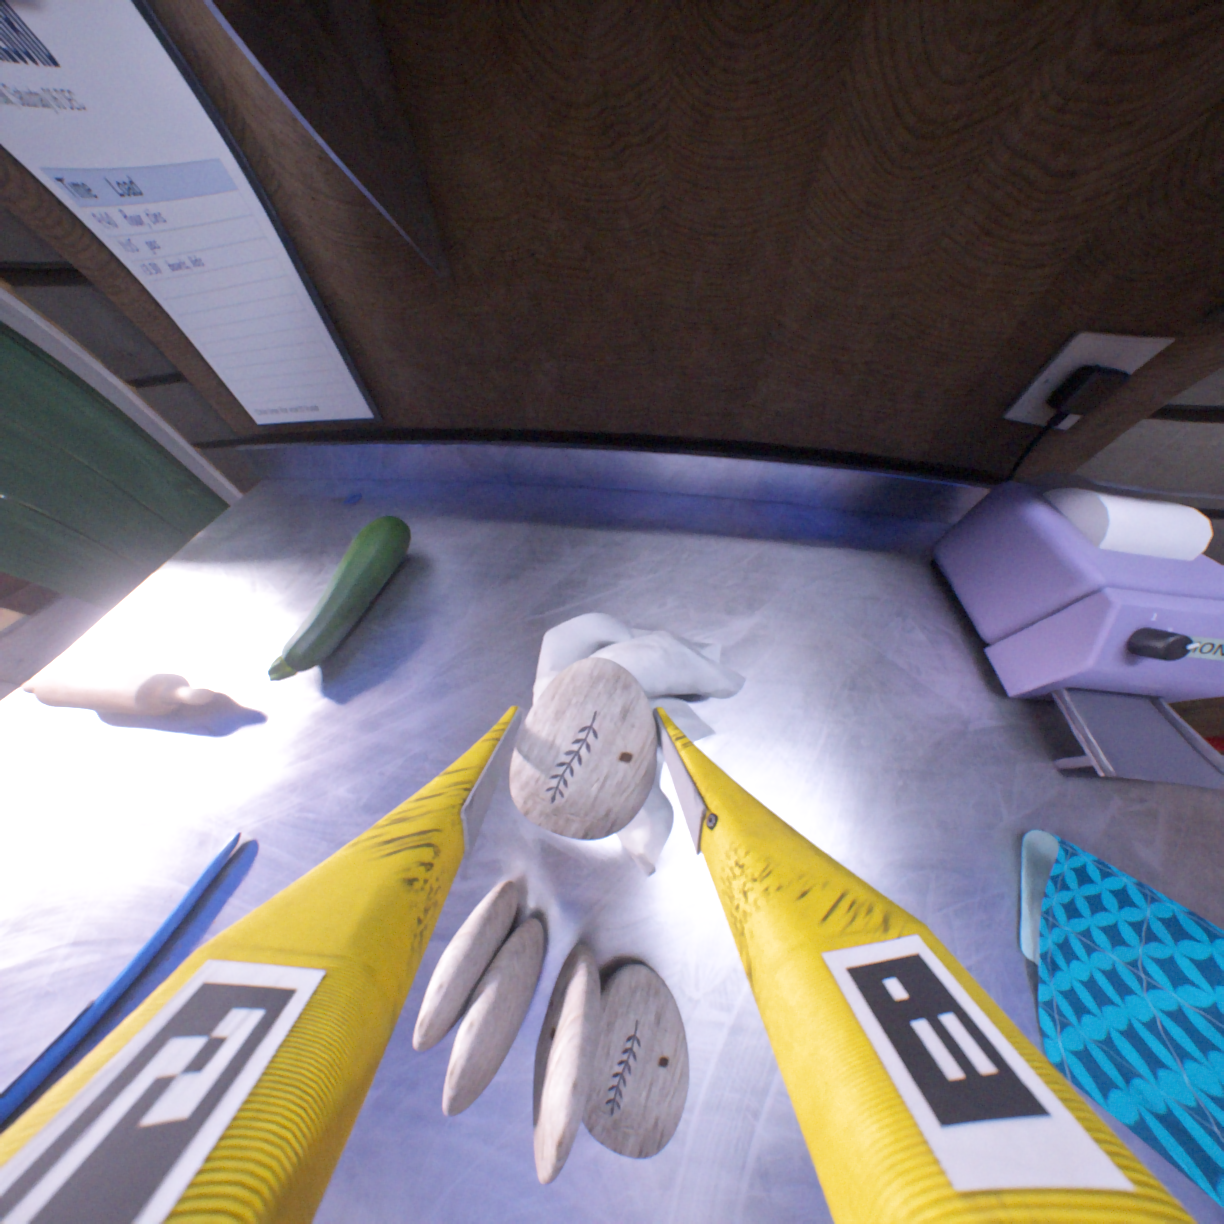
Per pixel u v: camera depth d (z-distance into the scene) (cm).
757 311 26.2
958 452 32.8
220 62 17.1
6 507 40.9
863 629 29.1
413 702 25.7
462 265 25.8
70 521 46.5
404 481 45.4
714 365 30.5
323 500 43.4
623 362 31.4
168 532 60.1
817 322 26.0
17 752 22.7
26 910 16.9
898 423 31.7
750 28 14.3
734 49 14.8
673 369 31.3
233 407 39.6
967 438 31.3
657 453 37.2
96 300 31.5
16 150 20.5
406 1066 13.7
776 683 26.2
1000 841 18.6
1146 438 29.2
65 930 16.3
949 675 26.0
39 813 20.0
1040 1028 13.6
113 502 51.1
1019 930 15.8
